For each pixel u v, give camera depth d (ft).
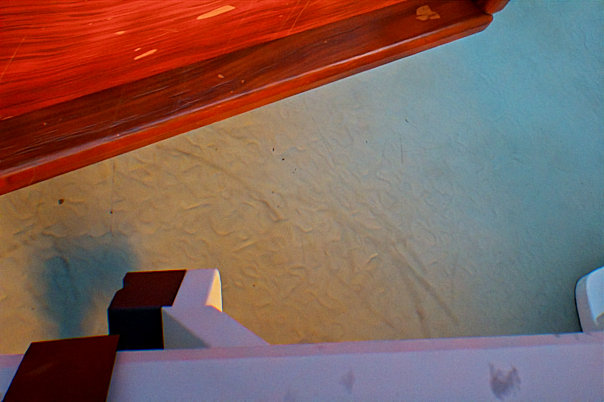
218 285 0.594
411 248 1.750
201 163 1.668
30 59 1.100
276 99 1.389
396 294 1.685
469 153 1.928
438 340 0.444
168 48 1.257
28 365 0.411
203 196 1.635
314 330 1.585
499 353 0.427
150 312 0.545
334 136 1.815
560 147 2.040
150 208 1.583
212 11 1.245
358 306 1.642
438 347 0.434
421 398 0.395
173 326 0.531
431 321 1.684
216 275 0.588
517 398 0.394
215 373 0.414
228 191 1.660
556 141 2.045
